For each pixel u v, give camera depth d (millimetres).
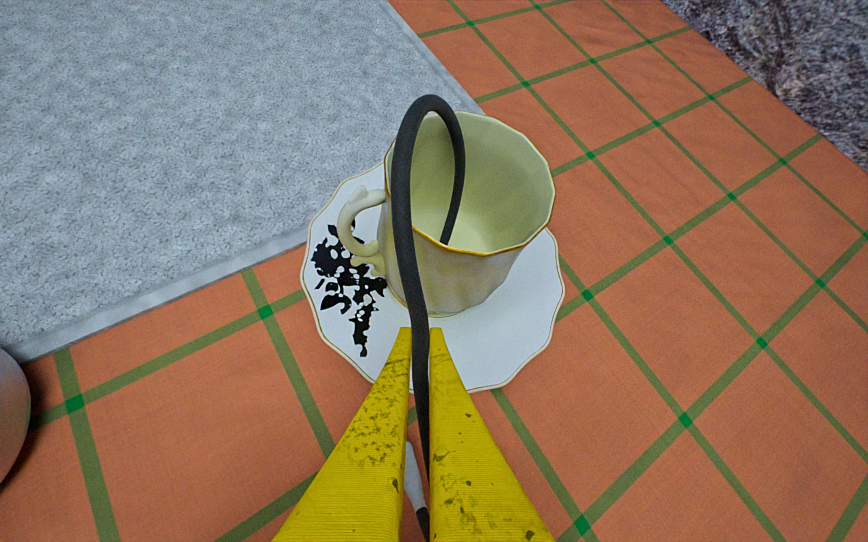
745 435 199
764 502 185
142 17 256
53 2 248
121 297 174
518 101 289
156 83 233
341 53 273
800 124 339
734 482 187
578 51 332
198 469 153
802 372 223
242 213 203
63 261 177
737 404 206
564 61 322
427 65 283
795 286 252
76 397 157
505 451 176
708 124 316
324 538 52
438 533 54
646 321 220
